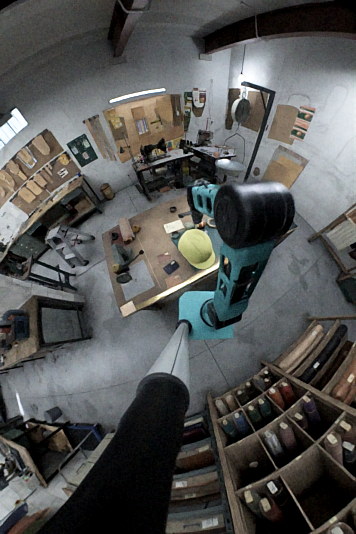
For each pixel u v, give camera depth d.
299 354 0.859
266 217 0.106
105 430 0.901
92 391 1.155
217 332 0.555
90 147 1.465
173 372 0.091
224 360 1.199
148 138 1.820
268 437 0.310
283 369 0.844
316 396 0.340
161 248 0.819
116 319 1.523
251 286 0.251
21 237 1.585
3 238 1.521
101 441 0.662
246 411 0.631
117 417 0.999
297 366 0.822
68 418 0.938
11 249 1.555
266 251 0.157
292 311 1.257
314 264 1.419
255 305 1.376
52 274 2.002
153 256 0.803
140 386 0.080
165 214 0.937
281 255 1.560
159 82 0.811
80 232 1.757
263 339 1.211
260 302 1.378
